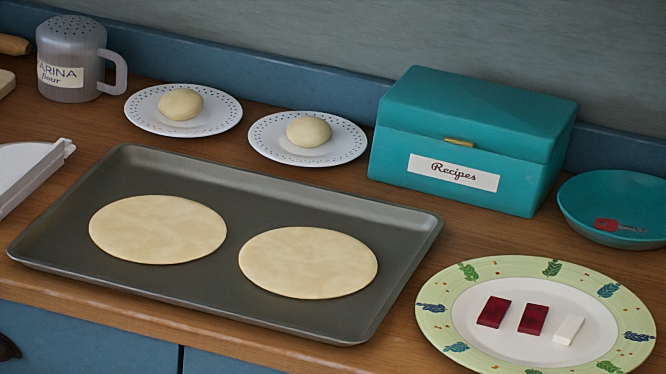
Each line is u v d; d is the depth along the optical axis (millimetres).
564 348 1443
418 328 1462
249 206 1605
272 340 1430
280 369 1432
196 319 1446
